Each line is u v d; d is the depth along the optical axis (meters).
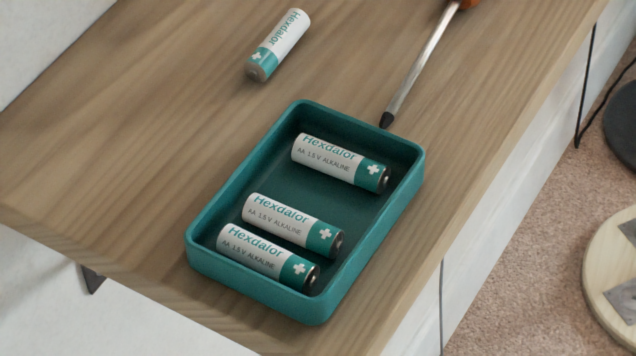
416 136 0.600
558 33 0.646
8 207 0.578
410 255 0.551
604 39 1.940
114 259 0.555
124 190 0.582
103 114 0.616
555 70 0.633
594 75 1.933
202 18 0.662
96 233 0.565
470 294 1.732
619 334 1.693
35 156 0.598
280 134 0.584
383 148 0.580
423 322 1.591
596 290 1.741
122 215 0.572
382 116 0.604
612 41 1.959
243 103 0.618
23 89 0.631
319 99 0.619
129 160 0.595
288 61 0.638
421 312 1.578
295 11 0.641
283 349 0.523
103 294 0.793
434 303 1.611
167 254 0.555
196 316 0.547
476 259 1.679
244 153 0.595
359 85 0.624
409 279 0.542
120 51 0.647
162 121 0.612
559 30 0.647
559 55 0.635
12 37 0.607
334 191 0.572
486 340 1.717
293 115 0.589
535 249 1.821
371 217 0.561
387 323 0.529
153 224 0.567
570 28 0.648
